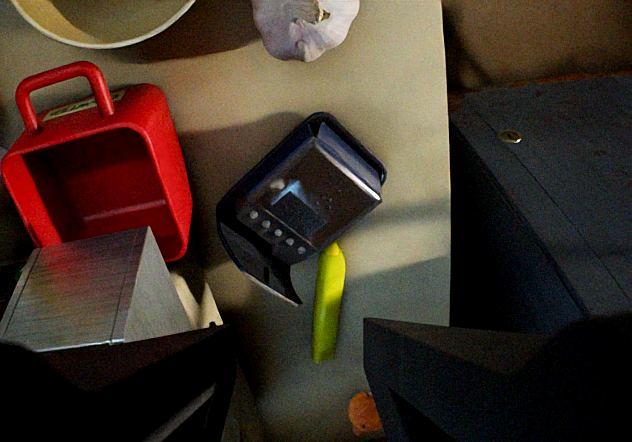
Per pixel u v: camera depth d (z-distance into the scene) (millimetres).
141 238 245
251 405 417
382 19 287
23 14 195
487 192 488
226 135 318
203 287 343
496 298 516
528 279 419
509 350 53
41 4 207
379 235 375
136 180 325
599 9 1175
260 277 296
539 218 399
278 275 331
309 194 311
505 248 465
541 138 500
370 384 92
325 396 476
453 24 1182
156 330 231
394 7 283
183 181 305
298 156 298
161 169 261
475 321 612
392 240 379
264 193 309
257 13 248
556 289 364
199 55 288
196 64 290
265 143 324
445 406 56
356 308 414
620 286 324
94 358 57
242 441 354
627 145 467
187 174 319
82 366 52
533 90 596
